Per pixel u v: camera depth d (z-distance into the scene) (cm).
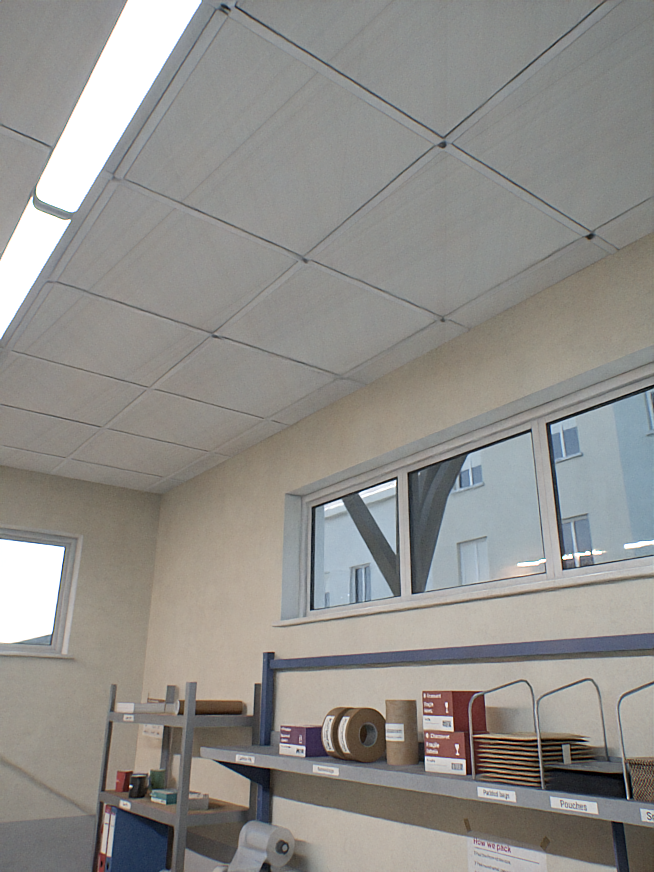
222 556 387.7
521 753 170.0
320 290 239.4
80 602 428.7
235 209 200.2
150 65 146.6
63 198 186.0
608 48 149.7
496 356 249.5
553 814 192.9
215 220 204.5
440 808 225.2
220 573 385.2
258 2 140.7
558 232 208.7
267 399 327.2
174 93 161.7
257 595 347.8
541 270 227.1
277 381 308.5
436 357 276.3
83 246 217.2
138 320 259.5
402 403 287.4
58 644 423.6
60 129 172.5
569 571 219.7
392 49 150.5
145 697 429.7
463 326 264.1
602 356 212.9
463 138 174.1
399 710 224.5
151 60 145.5
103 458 410.1
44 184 182.1
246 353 283.6
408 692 248.3
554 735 175.9
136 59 145.3
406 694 248.9
